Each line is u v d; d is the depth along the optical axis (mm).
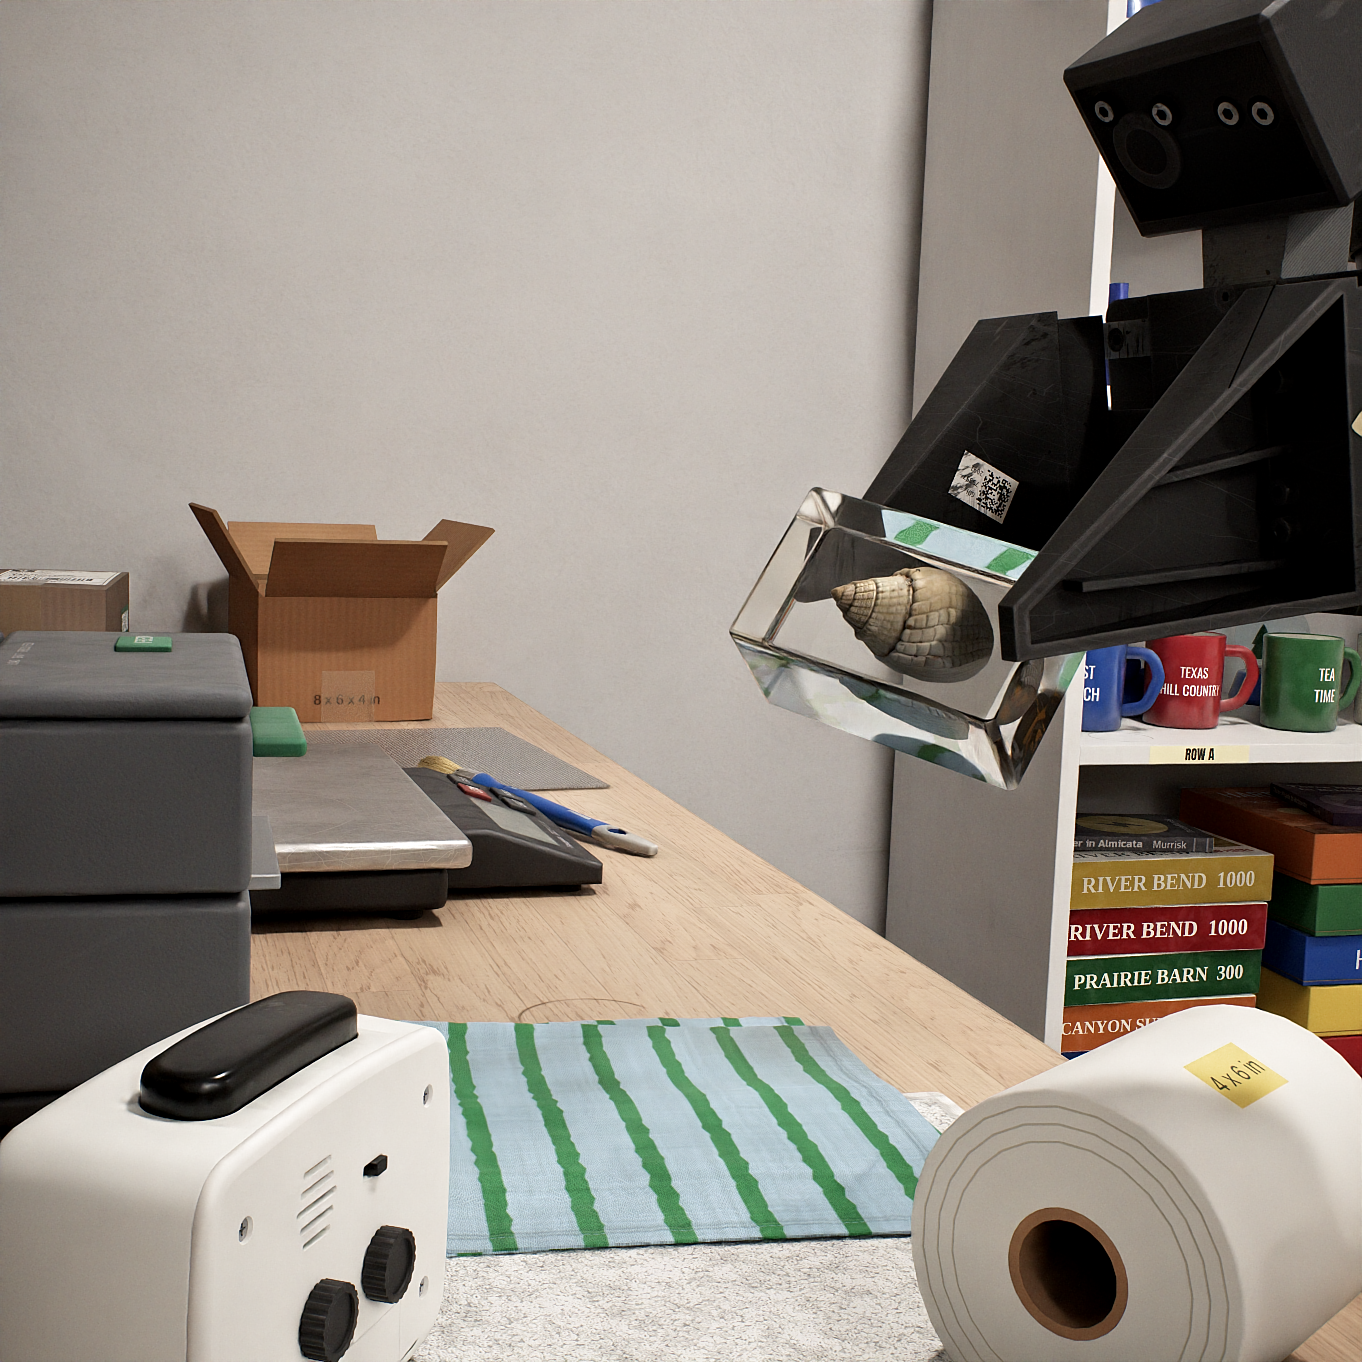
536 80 1980
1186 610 382
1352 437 374
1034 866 1841
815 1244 590
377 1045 467
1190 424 367
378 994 855
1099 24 1721
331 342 1954
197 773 655
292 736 719
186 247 1902
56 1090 658
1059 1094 462
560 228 2006
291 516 1965
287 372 1945
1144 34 428
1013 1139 471
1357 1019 2000
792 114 2063
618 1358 510
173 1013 663
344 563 1641
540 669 2061
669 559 2086
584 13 1985
